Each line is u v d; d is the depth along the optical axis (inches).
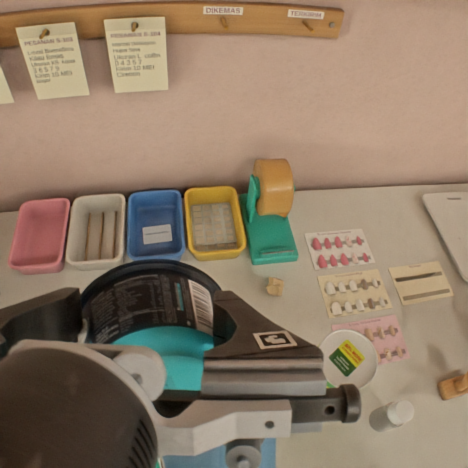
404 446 18.18
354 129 25.11
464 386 19.08
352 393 4.27
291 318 22.42
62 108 19.81
